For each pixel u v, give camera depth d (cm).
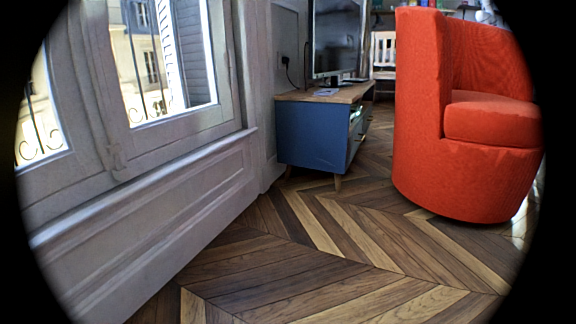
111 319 51.9
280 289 66.4
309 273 71.3
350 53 141.3
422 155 85.3
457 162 75.1
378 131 204.3
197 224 78.1
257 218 97.7
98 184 51.2
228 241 85.7
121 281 54.8
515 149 64.0
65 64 40.5
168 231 69.0
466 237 80.0
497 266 65.4
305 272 71.8
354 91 109.3
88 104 45.4
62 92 41.2
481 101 73.2
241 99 95.1
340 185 113.4
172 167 65.2
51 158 41.8
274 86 112.9
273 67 107.9
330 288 66.0
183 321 57.1
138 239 59.8
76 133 45.3
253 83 95.4
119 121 53.8
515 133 62.3
